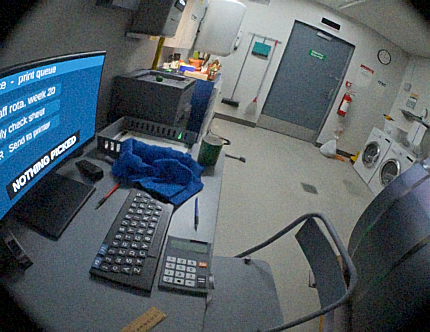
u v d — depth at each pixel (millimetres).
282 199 2156
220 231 1587
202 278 435
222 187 2080
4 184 278
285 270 1383
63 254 377
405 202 769
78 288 324
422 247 528
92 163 663
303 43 3128
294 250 1576
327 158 3572
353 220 2124
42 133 379
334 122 3673
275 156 3022
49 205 462
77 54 398
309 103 3651
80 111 516
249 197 2050
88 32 588
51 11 350
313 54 3206
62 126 453
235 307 652
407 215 710
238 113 3729
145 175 693
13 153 294
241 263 843
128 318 310
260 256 1458
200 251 498
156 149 733
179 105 1031
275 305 684
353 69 3150
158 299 372
